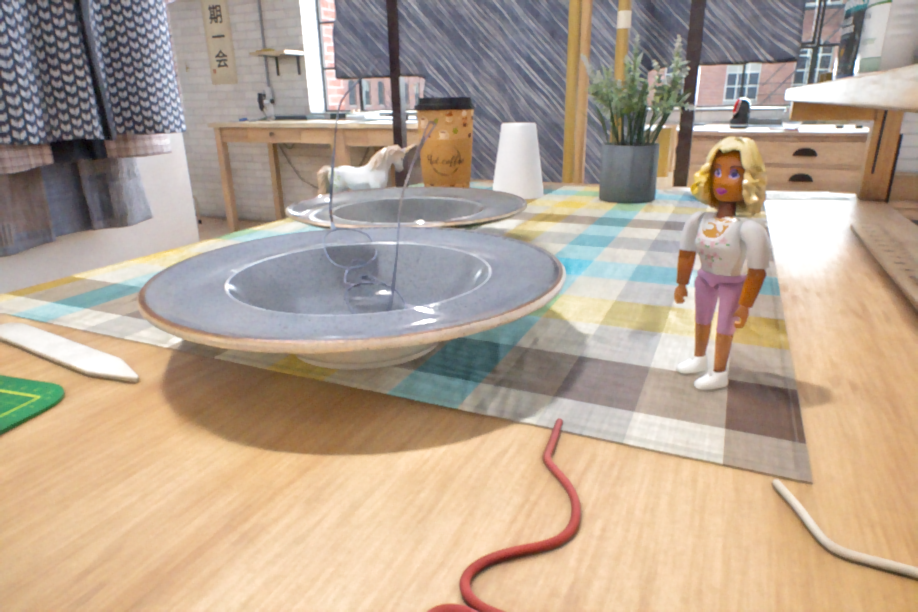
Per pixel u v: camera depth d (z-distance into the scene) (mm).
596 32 1534
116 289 536
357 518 236
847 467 263
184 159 2604
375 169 806
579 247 659
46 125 1693
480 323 292
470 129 778
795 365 363
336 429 301
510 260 430
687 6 1442
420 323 310
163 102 1988
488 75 1687
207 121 5399
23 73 1595
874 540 220
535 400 325
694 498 244
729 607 192
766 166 2886
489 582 204
